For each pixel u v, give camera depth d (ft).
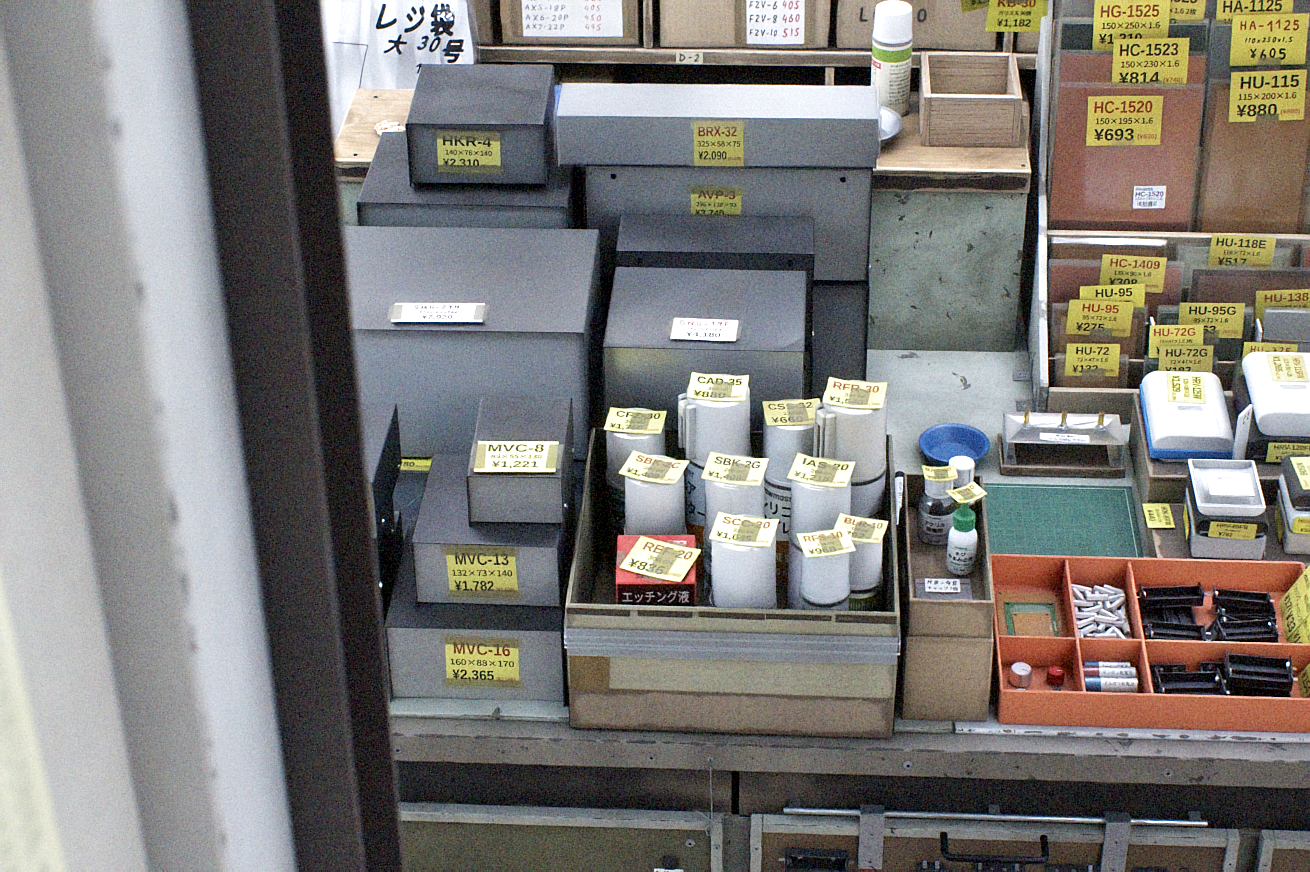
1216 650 7.270
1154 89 8.382
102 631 2.658
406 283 7.712
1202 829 7.160
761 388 7.624
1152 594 7.550
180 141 2.560
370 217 8.116
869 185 8.129
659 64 11.283
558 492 7.043
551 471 6.997
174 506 2.584
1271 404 7.862
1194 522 7.664
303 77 2.888
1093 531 7.925
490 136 8.027
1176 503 7.894
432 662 7.190
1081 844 7.192
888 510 7.464
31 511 2.400
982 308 8.774
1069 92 8.406
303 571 2.974
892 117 8.679
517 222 8.088
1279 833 7.138
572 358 7.529
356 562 3.287
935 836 7.189
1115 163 8.525
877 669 6.954
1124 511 8.017
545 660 7.163
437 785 7.286
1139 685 7.263
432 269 7.785
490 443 7.122
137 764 2.787
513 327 7.477
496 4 10.905
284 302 2.760
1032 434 8.182
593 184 8.186
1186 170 8.522
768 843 7.265
